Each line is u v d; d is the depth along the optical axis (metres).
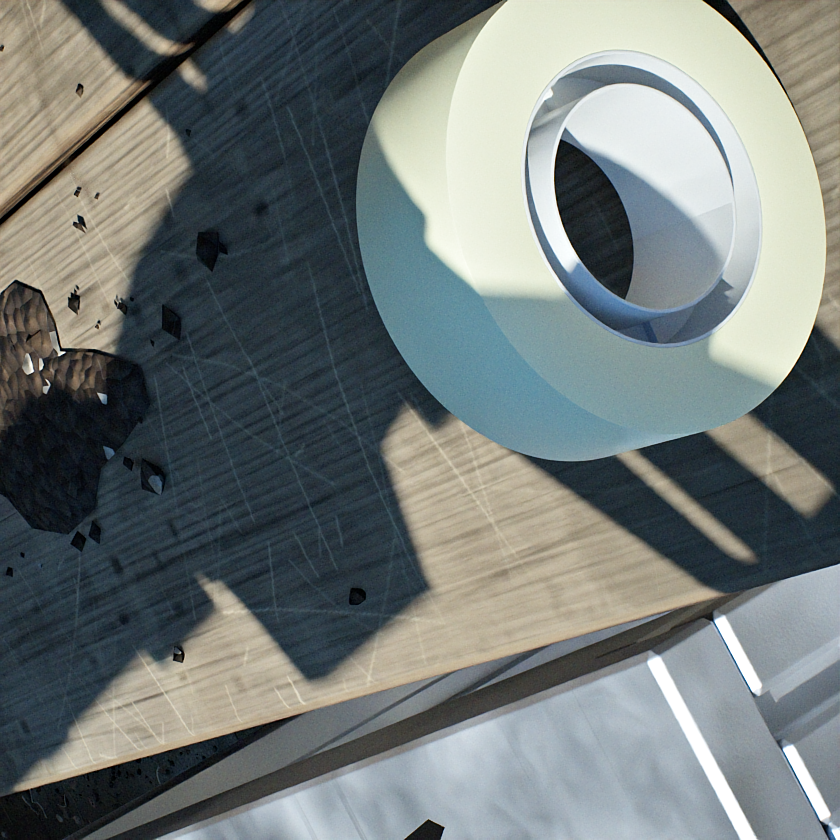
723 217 0.264
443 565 0.368
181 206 0.392
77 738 0.511
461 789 0.427
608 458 0.325
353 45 0.336
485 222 0.244
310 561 0.401
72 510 0.465
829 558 0.297
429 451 0.359
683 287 0.265
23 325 0.449
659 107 0.263
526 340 0.244
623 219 0.304
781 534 0.302
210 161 0.379
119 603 0.468
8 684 0.531
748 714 0.372
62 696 0.509
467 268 0.242
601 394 0.248
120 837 0.672
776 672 0.377
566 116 0.253
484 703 0.435
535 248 0.247
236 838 0.511
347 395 0.372
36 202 0.433
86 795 2.577
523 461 0.341
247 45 0.358
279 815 0.490
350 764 0.460
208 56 0.368
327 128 0.349
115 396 0.430
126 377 0.426
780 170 0.268
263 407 0.395
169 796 0.796
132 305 0.418
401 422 0.363
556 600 0.347
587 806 0.396
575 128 0.272
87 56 0.398
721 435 0.304
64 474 0.459
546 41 0.253
